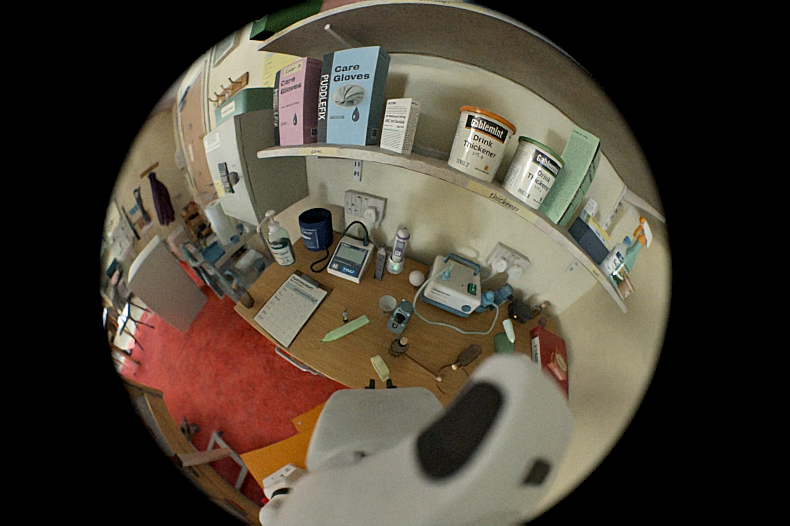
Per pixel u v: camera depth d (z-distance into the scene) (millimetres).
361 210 520
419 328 436
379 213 506
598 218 192
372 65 118
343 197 539
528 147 142
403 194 462
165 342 540
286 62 148
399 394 122
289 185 456
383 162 211
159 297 446
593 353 222
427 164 193
